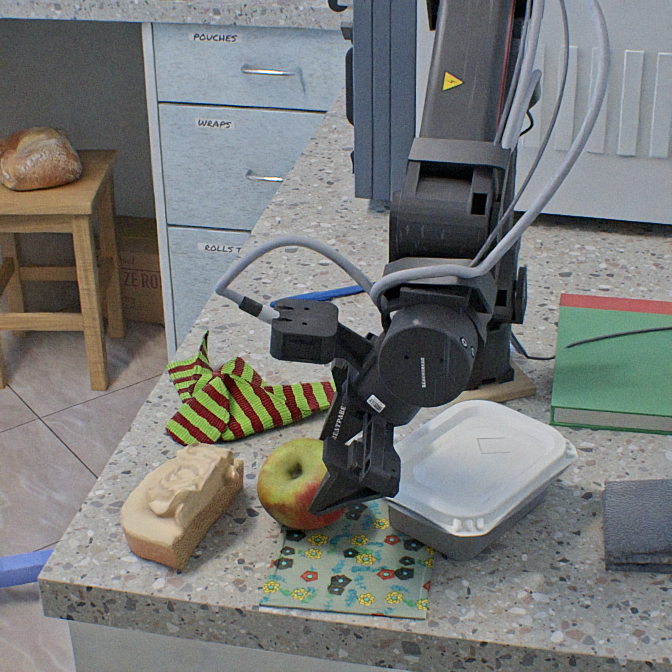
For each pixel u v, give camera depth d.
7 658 2.265
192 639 1.046
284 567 1.054
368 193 1.589
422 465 1.075
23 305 3.156
